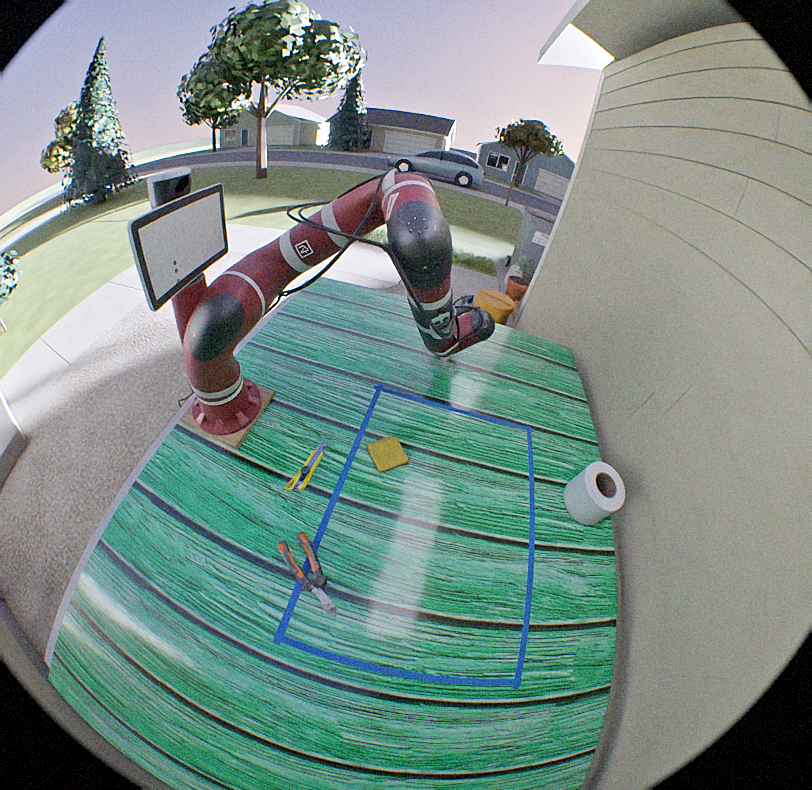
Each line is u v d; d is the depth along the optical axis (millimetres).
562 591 506
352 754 208
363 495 652
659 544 486
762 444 273
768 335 294
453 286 3328
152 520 477
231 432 677
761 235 286
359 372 945
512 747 212
